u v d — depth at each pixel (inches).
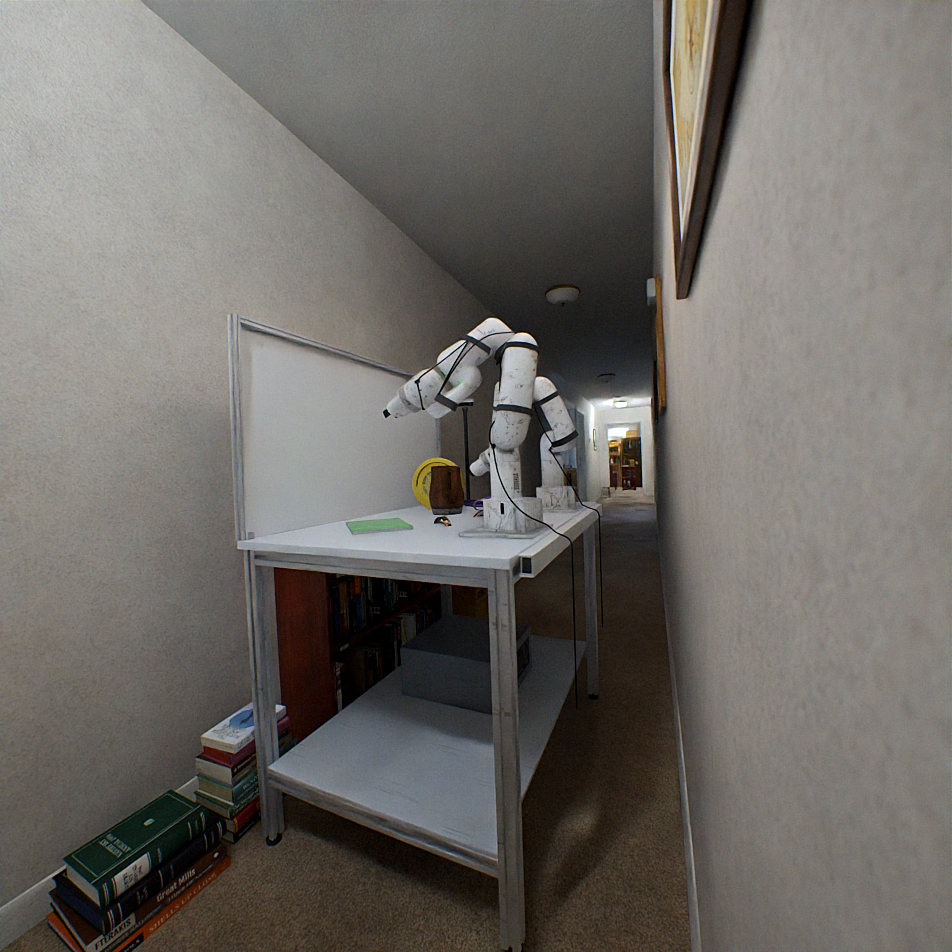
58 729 37.50
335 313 75.62
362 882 39.02
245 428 44.46
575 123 67.13
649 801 47.53
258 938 33.88
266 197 61.85
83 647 39.77
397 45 52.90
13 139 35.41
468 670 52.38
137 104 45.15
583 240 104.55
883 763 5.79
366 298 84.25
